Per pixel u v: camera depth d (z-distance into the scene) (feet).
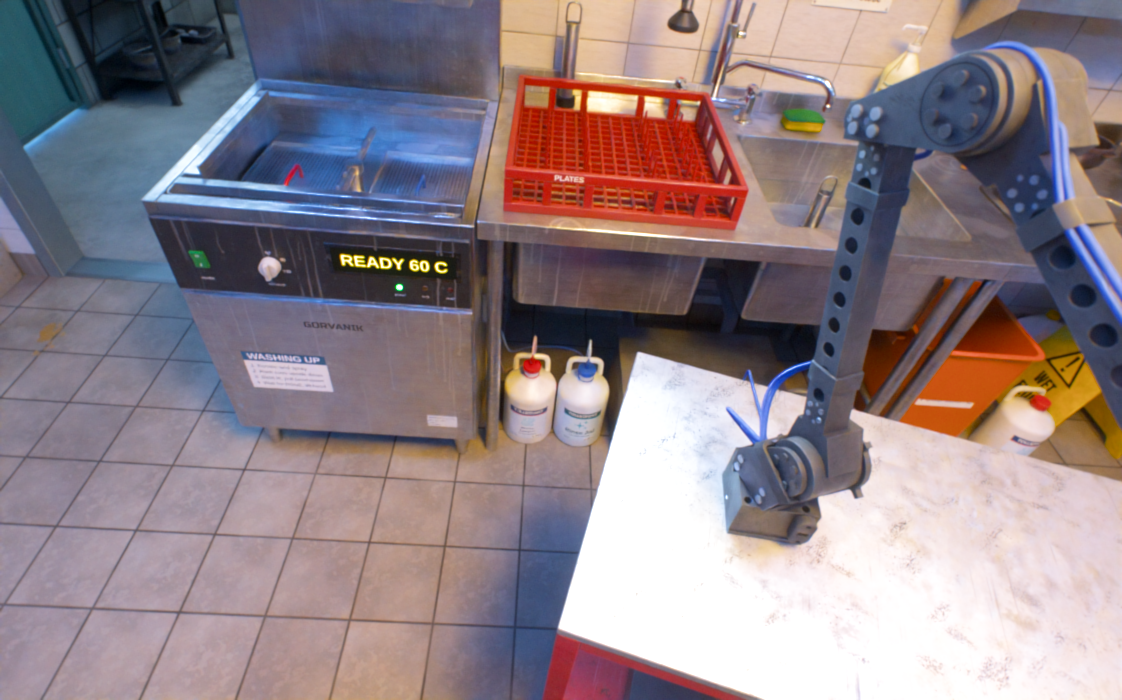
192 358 6.589
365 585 4.989
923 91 1.419
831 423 2.051
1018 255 4.336
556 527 5.518
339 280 4.270
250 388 5.100
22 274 7.268
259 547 5.141
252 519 5.317
